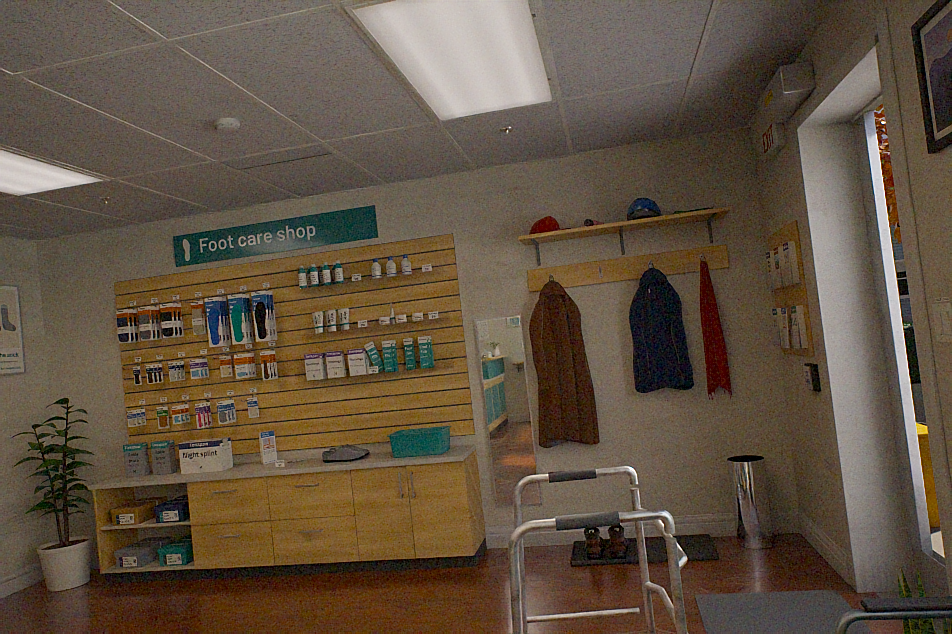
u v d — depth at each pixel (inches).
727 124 154.71
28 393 186.80
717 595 123.39
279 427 178.84
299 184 165.48
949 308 75.24
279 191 169.94
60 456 192.59
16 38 83.47
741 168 158.14
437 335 170.89
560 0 89.06
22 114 106.23
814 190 120.72
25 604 164.00
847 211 119.61
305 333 177.84
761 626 109.23
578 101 128.45
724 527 156.99
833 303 119.81
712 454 158.36
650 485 160.97
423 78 108.71
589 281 163.75
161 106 109.09
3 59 88.29
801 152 121.24
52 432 193.15
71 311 192.66
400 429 172.38
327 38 92.38
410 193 173.69
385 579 153.08
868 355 118.58
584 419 160.66
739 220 158.04
